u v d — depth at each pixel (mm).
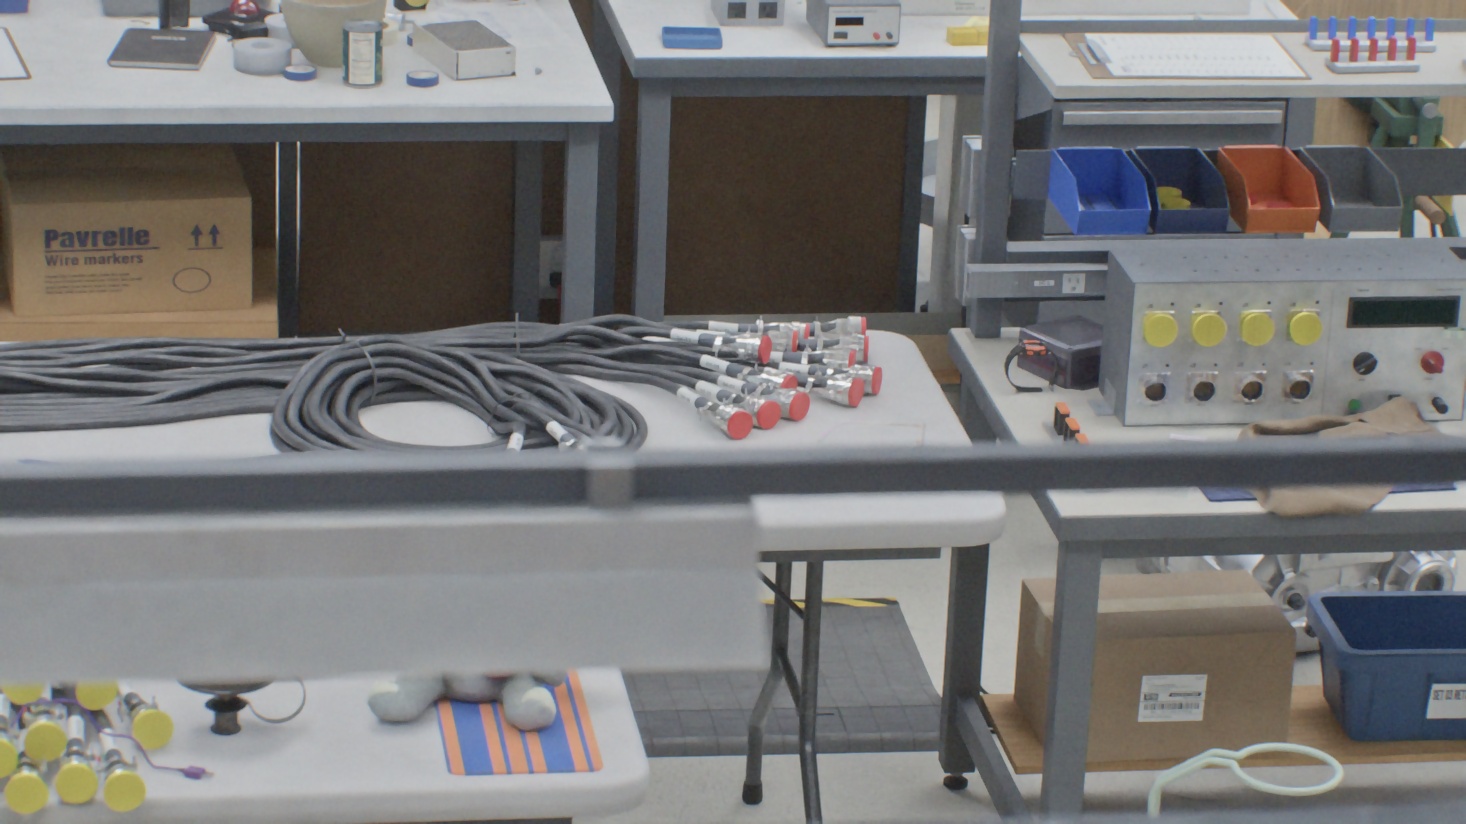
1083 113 7302
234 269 7216
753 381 6058
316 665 2379
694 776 6602
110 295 7184
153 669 2365
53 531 2365
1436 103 8032
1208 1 7534
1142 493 5776
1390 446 2498
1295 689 6611
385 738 4944
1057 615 5797
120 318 7178
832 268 8216
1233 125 7379
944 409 6054
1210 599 6418
